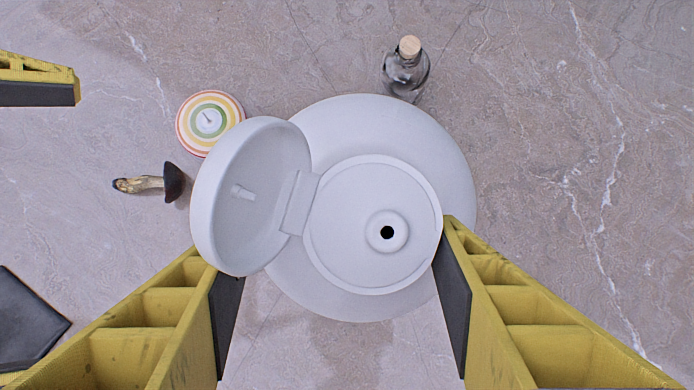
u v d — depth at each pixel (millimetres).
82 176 501
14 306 475
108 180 499
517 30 516
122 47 523
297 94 510
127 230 491
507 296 110
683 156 490
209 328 113
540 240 480
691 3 516
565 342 96
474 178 491
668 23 513
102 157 503
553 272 475
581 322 99
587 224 481
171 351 91
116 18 528
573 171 490
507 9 520
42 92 142
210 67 517
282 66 515
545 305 108
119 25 527
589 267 475
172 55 520
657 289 470
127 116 510
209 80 514
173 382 88
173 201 494
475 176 491
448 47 514
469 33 516
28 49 525
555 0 520
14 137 509
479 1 522
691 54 507
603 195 486
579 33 513
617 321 466
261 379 465
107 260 486
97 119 510
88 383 98
